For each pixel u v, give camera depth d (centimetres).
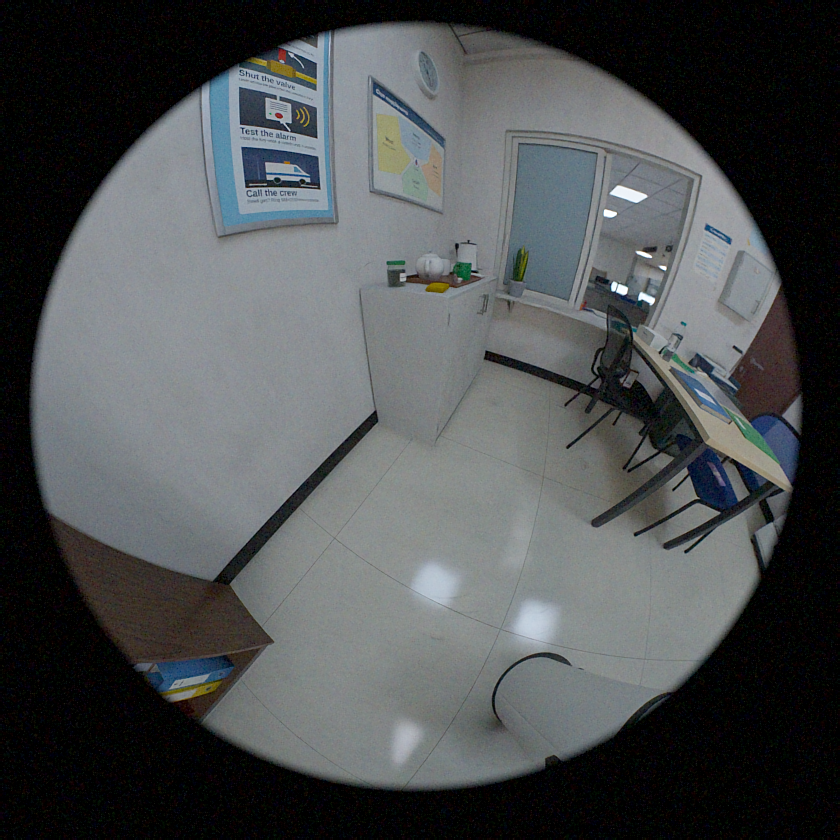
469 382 149.4
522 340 167.0
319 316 68.9
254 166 24.1
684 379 45.6
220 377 44.3
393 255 88.7
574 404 148.5
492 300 133.0
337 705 26.7
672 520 64.5
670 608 31.6
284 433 72.3
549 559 68.7
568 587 57.5
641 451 107.3
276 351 58.8
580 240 98.0
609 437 120.1
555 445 117.8
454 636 49.7
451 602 60.1
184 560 36.7
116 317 15.6
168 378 30.8
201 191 18.9
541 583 61.4
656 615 32.9
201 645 17.8
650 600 39.5
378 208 66.6
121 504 20.2
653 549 57.2
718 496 32.6
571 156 61.4
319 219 48.5
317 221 48.4
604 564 60.6
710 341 66.0
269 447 67.2
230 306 40.0
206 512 45.9
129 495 22.7
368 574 68.4
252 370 53.2
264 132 19.3
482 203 112.2
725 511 28.2
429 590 64.1
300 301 59.4
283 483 77.7
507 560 71.3
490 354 190.8
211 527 47.7
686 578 37.6
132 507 23.1
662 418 104.4
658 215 149.9
